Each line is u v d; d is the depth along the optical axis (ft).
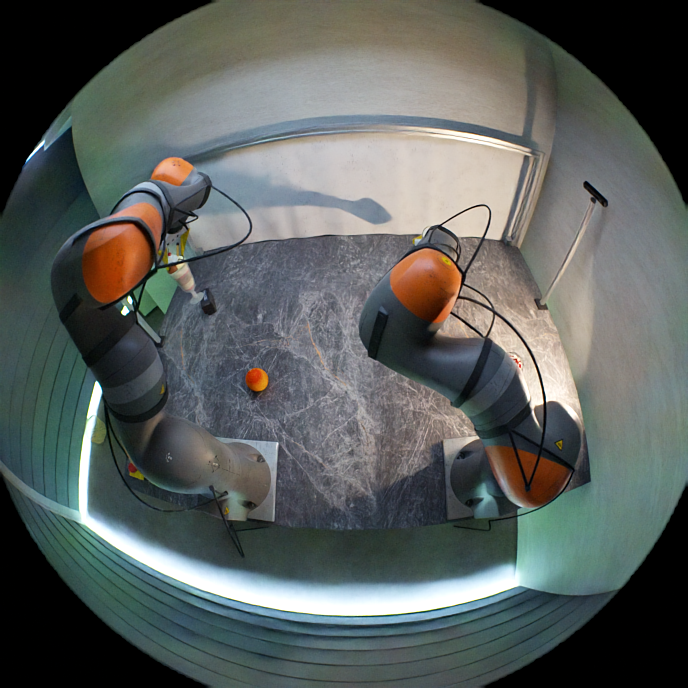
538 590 2.537
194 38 1.167
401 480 2.662
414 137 3.114
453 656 1.328
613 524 1.552
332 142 3.234
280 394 3.247
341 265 4.275
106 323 1.099
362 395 3.185
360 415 3.065
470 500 2.381
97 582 1.252
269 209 4.190
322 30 1.646
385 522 2.441
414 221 4.400
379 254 4.363
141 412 1.260
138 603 1.623
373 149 3.327
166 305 6.305
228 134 3.036
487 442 1.518
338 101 2.746
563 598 1.562
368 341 1.709
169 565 4.021
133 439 1.349
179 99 2.266
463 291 3.887
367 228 4.561
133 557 3.780
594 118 1.255
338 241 4.593
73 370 5.402
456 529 4.476
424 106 2.726
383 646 2.078
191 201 1.748
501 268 4.120
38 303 3.750
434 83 2.365
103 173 2.889
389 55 2.041
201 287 4.292
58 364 4.744
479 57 1.734
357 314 3.770
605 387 2.522
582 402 3.034
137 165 3.061
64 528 2.323
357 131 2.962
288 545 4.535
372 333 1.624
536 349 3.313
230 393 3.282
